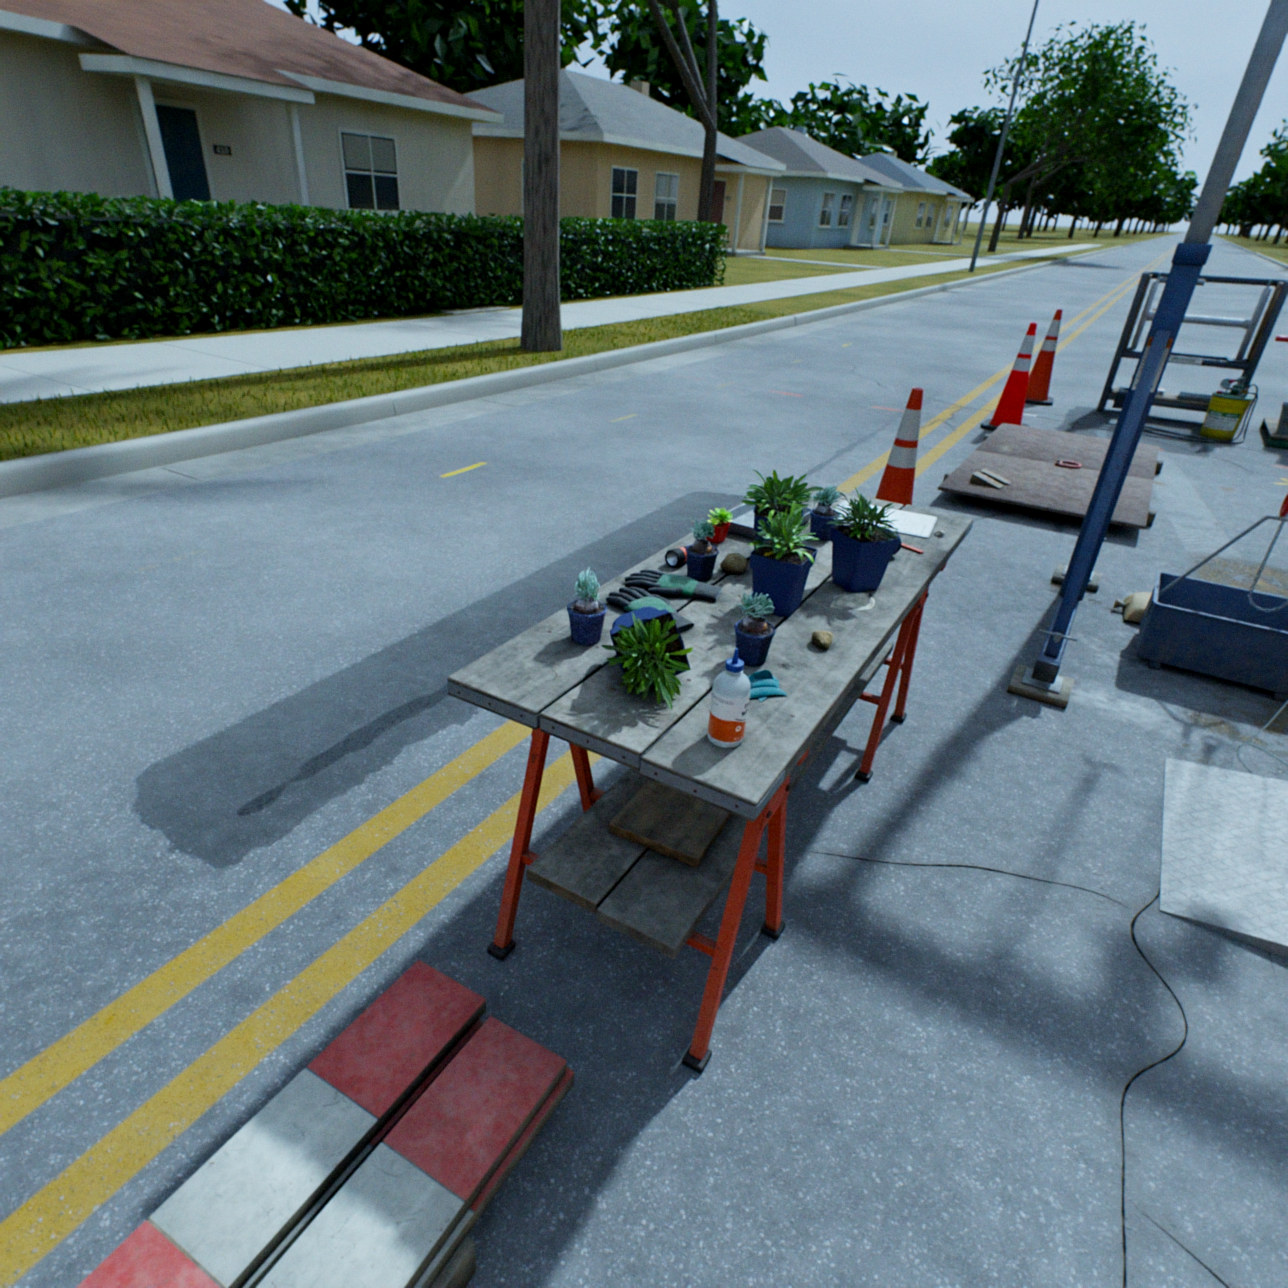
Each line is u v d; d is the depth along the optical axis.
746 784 1.439
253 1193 1.421
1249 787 2.864
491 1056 1.655
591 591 1.787
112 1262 1.330
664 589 2.093
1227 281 8.066
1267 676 3.459
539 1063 1.648
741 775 1.461
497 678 1.699
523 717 1.620
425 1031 1.695
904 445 4.360
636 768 1.522
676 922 1.800
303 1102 1.557
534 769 1.956
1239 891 2.420
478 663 1.749
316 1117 1.534
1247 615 3.773
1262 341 7.833
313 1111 1.543
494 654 1.787
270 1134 1.505
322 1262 1.339
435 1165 1.472
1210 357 8.335
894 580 2.296
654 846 1.984
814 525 2.528
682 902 1.852
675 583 2.115
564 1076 1.669
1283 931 2.279
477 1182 1.451
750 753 1.521
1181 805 2.791
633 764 1.521
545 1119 1.613
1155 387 3.409
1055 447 6.753
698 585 2.128
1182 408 8.313
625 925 1.790
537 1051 1.670
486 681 1.686
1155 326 3.337
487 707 1.663
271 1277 1.319
